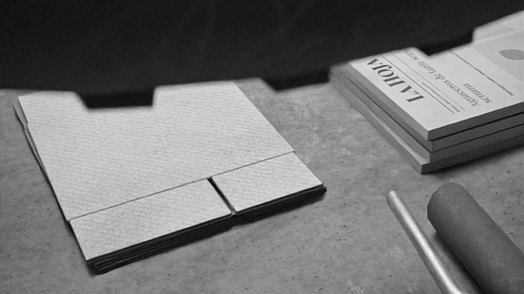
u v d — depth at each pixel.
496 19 0.177
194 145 0.743
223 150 0.734
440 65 0.784
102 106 0.143
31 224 0.683
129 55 0.134
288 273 0.618
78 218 0.666
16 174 0.744
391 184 0.702
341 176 0.715
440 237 0.642
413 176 0.710
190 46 0.138
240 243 0.649
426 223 0.657
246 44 0.143
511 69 0.771
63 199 0.687
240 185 0.690
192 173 0.708
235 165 0.714
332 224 0.662
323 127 0.781
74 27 0.125
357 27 0.153
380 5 0.150
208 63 0.144
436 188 0.694
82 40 0.127
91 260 0.625
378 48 0.163
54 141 0.761
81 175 0.714
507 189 0.688
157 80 0.142
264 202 0.669
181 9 0.132
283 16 0.141
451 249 0.617
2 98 0.860
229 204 0.674
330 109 0.807
